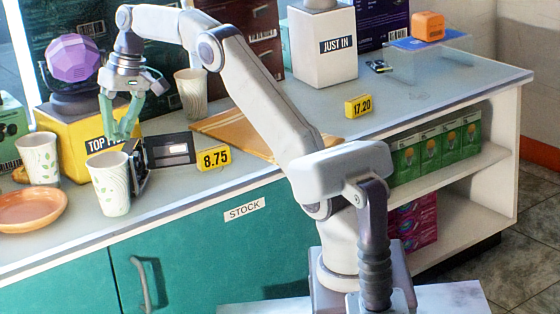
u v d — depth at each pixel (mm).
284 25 2330
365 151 863
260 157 1889
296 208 1926
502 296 2351
